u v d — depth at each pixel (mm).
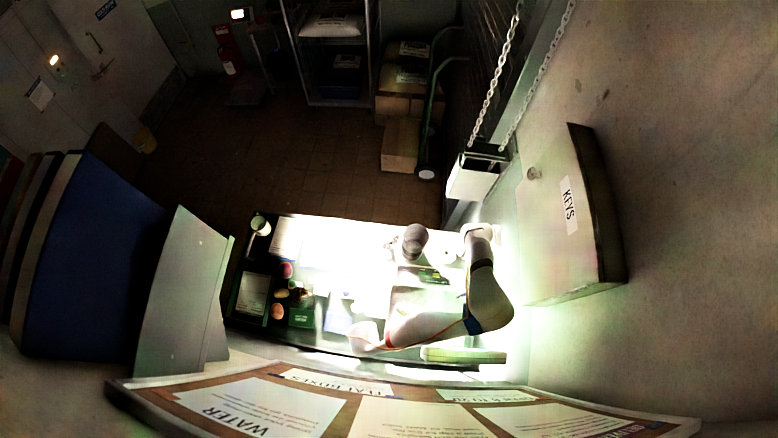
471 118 1468
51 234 148
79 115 1683
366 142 2422
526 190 667
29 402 67
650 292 275
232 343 772
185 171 2435
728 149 139
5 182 207
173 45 2611
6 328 117
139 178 2460
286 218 1332
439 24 2218
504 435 237
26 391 73
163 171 2464
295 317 1120
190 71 3036
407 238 1222
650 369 229
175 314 308
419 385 560
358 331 799
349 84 2487
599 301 401
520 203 699
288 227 1312
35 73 1055
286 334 1106
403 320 717
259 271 1225
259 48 2711
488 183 1107
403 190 2202
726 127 137
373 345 737
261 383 371
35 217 165
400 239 1260
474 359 646
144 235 275
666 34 209
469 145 969
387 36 2446
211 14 2260
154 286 271
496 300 543
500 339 834
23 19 698
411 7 2107
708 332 145
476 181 1110
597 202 395
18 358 97
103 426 107
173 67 2758
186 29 2412
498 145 972
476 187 1152
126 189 240
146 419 146
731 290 124
